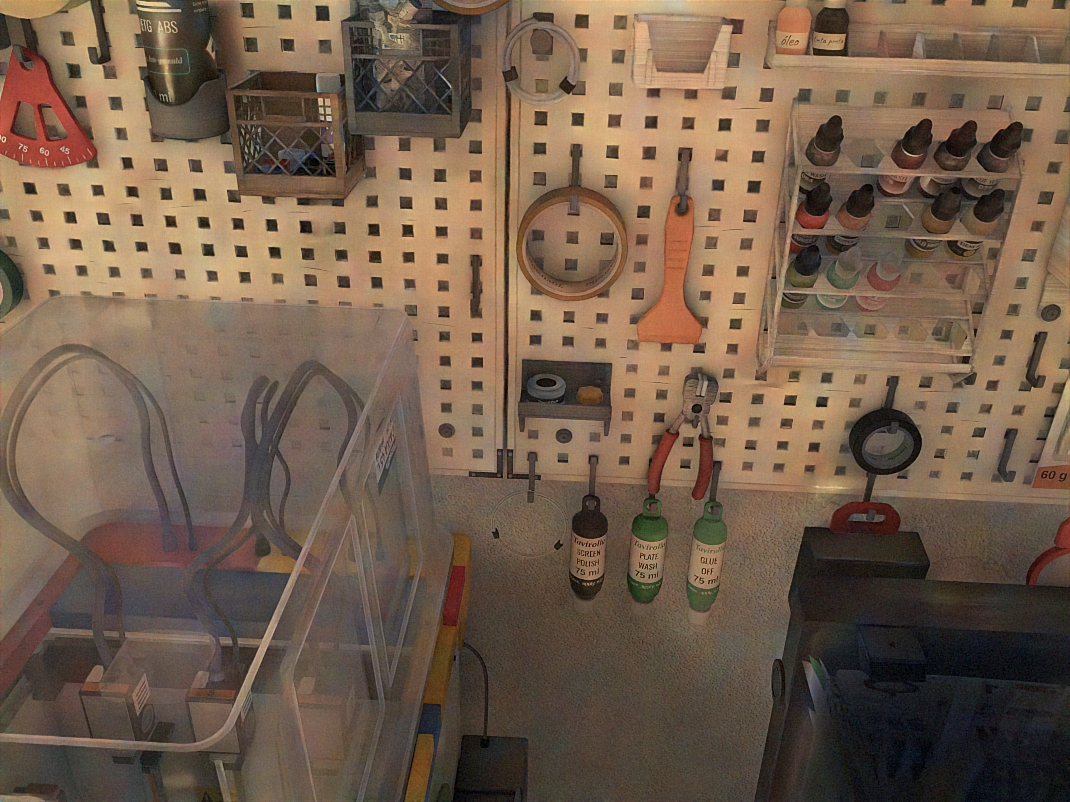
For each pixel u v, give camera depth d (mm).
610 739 1144
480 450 959
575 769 1172
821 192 726
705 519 938
